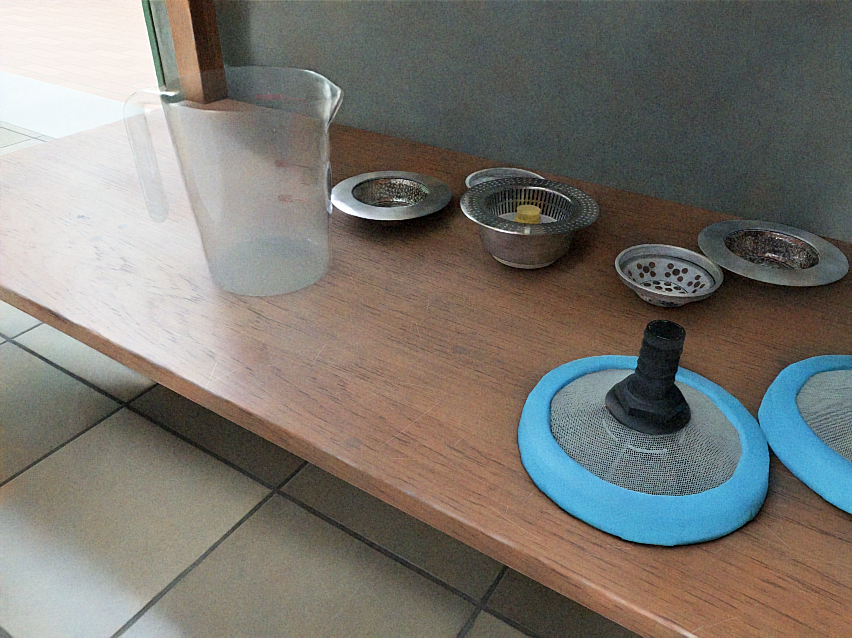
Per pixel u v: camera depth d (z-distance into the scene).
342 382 0.443
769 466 0.385
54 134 1.326
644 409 0.359
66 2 2.540
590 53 0.699
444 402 0.428
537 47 0.726
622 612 0.317
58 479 0.594
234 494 0.582
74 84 1.626
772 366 0.462
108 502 0.573
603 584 0.321
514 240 0.543
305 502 0.576
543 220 0.594
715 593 0.318
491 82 0.774
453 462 0.385
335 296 0.530
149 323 0.497
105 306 0.515
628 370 0.426
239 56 0.966
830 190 0.638
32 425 0.650
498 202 0.602
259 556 0.531
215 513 0.565
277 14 0.894
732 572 0.327
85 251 0.586
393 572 0.520
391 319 0.505
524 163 0.799
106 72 1.720
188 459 0.616
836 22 0.577
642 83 0.685
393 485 0.371
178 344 0.476
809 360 0.432
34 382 0.703
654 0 0.644
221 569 0.521
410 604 0.498
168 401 0.681
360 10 0.823
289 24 0.891
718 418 0.385
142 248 0.592
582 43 0.699
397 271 0.564
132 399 0.683
